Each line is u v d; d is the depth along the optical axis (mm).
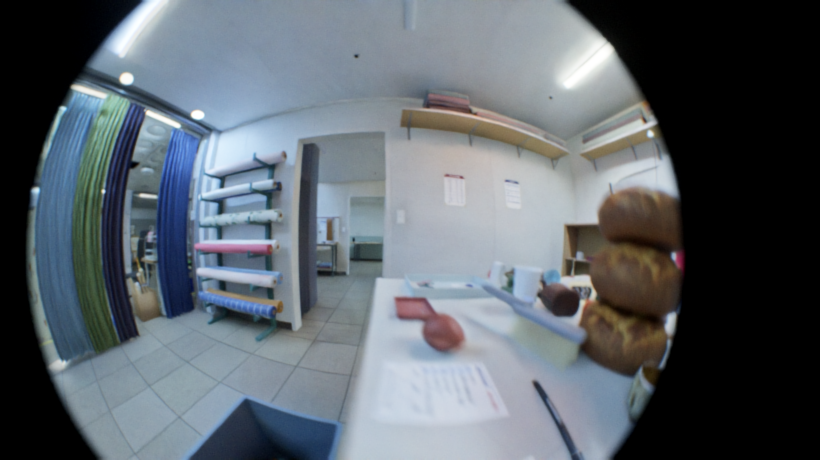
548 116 917
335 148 2795
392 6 422
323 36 710
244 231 1851
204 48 478
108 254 666
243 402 471
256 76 1020
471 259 1535
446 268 1579
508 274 559
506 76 745
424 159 1521
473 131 1341
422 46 750
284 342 1595
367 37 730
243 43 601
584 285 262
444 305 449
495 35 398
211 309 1954
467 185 1481
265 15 408
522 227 1413
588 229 1022
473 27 418
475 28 419
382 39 741
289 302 1835
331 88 1357
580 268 1168
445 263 1577
